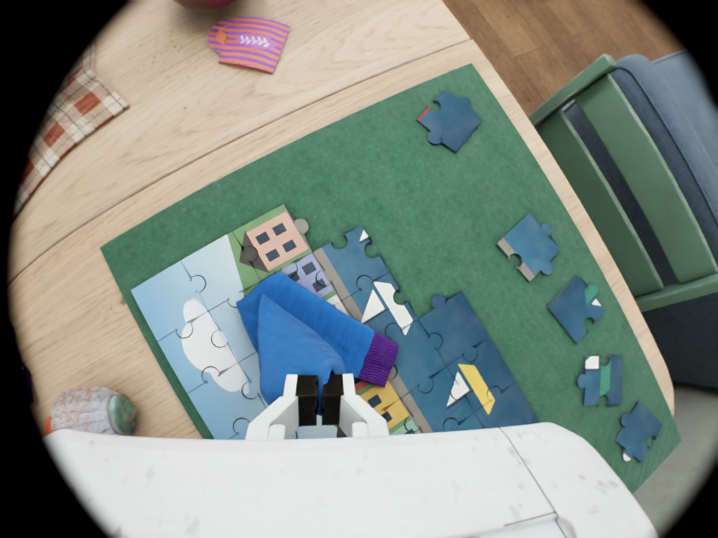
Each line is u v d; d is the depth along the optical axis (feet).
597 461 0.342
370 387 0.928
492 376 0.988
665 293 1.533
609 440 1.041
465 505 0.297
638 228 2.540
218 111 0.967
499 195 1.067
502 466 0.342
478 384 0.979
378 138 1.022
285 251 0.931
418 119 1.042
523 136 1.120
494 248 1.044
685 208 1.363
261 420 0.401
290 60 1.022
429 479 0.321
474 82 1.102
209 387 0.859
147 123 0.928
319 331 0.900
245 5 1.020
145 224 0.883
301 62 1.027
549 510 0.295
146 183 0.910
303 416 0.471
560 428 0.400
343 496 0.295
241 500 0.277
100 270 0.858
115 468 0.278
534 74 4.131
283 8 1.040
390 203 1.005
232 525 0.254
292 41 1.031
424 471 0.330
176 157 0.932
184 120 0.947
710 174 1.945
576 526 0.278
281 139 0.982
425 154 1.041
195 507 0.263
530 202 1.084
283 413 0.424
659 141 2.042
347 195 0.986
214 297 0.887
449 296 1.003
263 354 0.642
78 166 0.879
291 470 0.314
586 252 1.099
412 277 0.991
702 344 2.446
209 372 0.864
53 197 0.856
